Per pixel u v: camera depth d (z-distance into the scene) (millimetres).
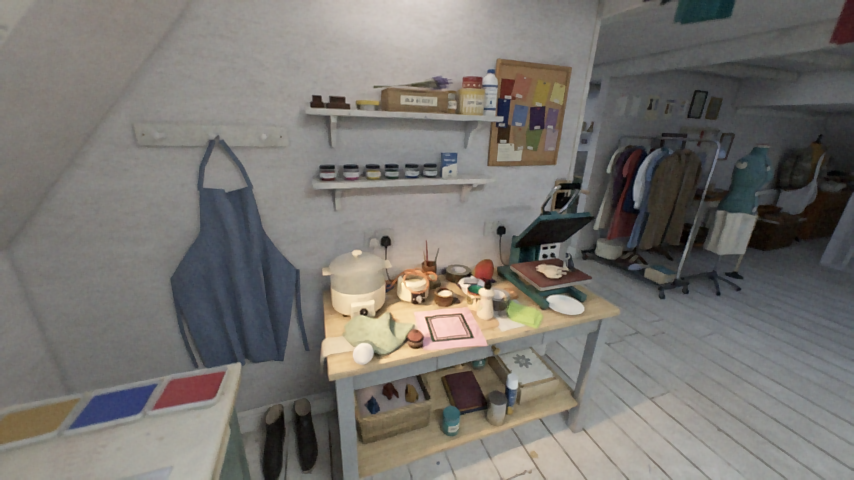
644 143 3787
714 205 3888
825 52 2625
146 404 761
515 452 1588
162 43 1072
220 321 1390
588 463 1546
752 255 4285
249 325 1419
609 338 2481
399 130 1433
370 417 1328
